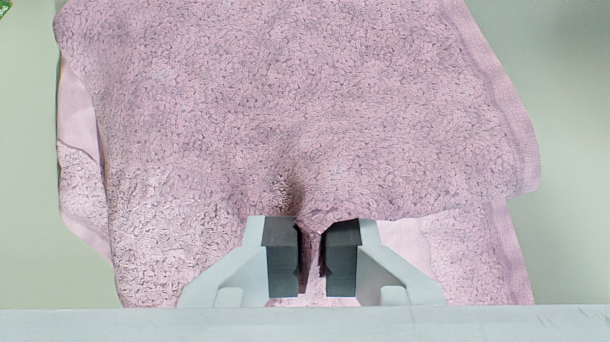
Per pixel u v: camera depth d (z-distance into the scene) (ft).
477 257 0.694
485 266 0.696
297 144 0.516
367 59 0.578
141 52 0.590
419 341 0.285
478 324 0.297
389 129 0.506
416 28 0.587
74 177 0.697
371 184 0.453
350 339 0.287
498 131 0.510
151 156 0.557
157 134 0.559
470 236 0.683
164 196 0.547
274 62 0.572
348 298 0.691
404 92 0.554
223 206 0.522
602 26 0.654
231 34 0.583
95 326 0.295
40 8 0.708
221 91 0.565
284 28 0.585
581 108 0.670
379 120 0.521
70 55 0.628
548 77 0.668
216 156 0.542
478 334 0.290
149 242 0.566
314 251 0.431
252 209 0.511
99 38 0.621
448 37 0.584
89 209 0.707
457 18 0.592
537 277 0.706
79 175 0.696
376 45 0.583
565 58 0.663
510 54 0.667
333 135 0.503
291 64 0.572
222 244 0.530
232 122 0.557
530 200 0.692
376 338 0.287
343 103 0.558
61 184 0.704
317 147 0.491
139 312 0.309
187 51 0.579
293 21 0.588
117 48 0.613
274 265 0.427
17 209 0.753
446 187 0.472
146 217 0.561
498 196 0.499
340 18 0.592
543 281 0.706
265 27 0.584
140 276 0.580
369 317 0.304
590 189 0.684
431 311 0.310
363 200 0.439
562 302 0.708
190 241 0.549
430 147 0.490
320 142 0.497
